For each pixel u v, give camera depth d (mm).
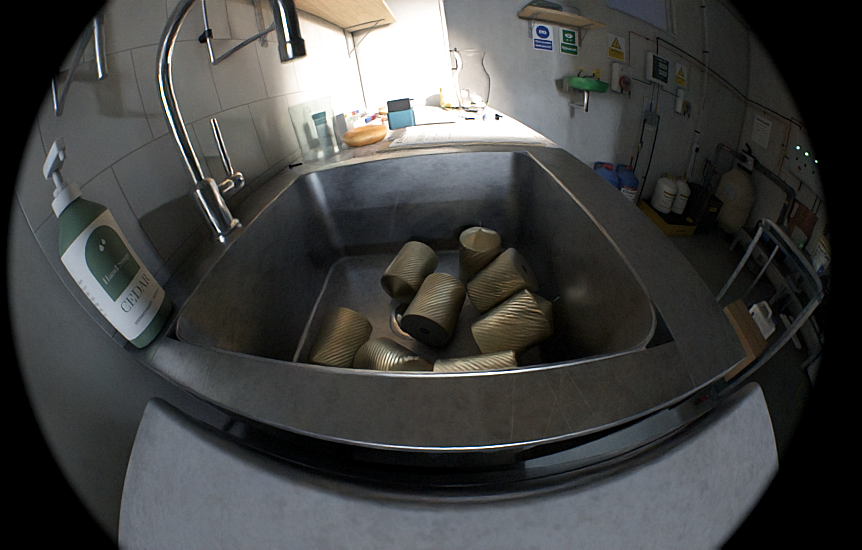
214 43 192
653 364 85
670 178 1271
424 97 1003
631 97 1091
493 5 877
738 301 463
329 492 81
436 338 312
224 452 90
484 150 358
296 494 77
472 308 375
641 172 1489
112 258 93
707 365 69
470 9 920
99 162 86
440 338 307
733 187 921
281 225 340
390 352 241
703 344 79
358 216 446
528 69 1162
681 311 101
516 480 115
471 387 102
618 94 1112
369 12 547
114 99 75
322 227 451
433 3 659
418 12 697
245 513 63
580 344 206
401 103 555
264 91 360
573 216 224
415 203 423
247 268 265
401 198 418
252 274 273
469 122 577
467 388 102
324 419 96
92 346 84
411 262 373
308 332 374
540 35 969
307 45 469
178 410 113
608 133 1348
